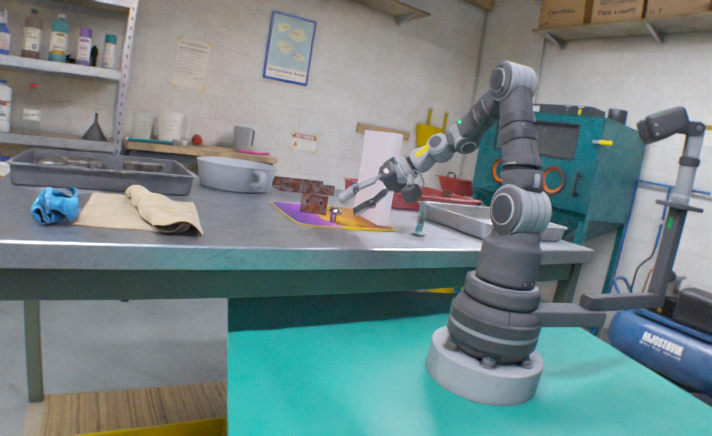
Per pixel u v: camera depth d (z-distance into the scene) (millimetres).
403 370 630
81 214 629
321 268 681
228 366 567
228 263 606
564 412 560
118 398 1207
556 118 2483
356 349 676
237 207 889
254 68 2904
